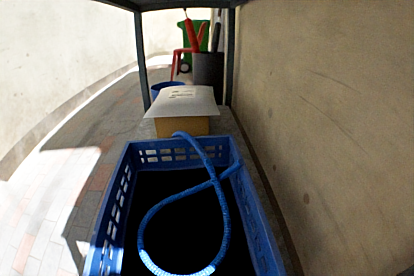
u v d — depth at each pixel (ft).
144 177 1.610
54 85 3.879
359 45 0.496
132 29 10.246
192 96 2.010
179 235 1.140
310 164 1.052
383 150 0.468
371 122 0.528
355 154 0.644
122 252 0.990
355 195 0.630
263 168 1.959
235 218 1.257
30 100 2.924
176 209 1.327
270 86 1.614
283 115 1.412
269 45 1.481
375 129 0.508
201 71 3.124
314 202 0.988
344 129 0.716
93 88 6.395
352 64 0.579
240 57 2.555
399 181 0.374
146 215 1.208
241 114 2.819
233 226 1.201
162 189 1.495
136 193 1.445
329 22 0.640
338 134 0.767
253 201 0.987
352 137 0.661
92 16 5.117
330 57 0.726
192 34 2.806
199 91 2.169
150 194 1.444
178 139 1.506
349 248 0.603
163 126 1.953
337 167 0.782
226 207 1.211
